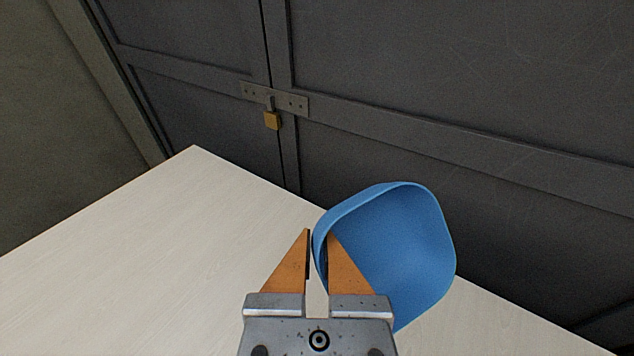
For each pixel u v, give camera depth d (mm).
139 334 414
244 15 514
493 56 337
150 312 439
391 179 565
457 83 380
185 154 795
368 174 596
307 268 148
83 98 1396
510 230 472
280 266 141
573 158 342
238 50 601
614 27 266
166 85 911
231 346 396
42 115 1282
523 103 349
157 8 683
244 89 643
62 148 1397
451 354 378
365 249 205
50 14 1183
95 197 1627
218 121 850
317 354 89
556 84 318
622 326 442
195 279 482
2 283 490
